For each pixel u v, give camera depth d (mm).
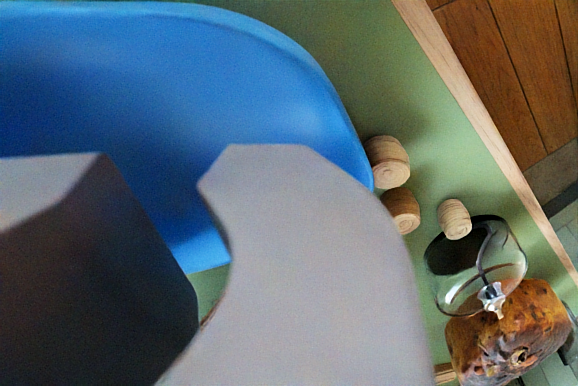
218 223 55
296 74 121
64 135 96
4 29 78
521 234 327
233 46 107
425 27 144
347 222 56
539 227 342
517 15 714
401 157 157
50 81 90
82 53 90
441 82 166
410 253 241
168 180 120
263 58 113
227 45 106
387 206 178
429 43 150
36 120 91
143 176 114
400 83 154
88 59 91
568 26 817
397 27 137
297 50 95
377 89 149
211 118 117
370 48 136
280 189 60
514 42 754
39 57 86
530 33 764
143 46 95
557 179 1279
